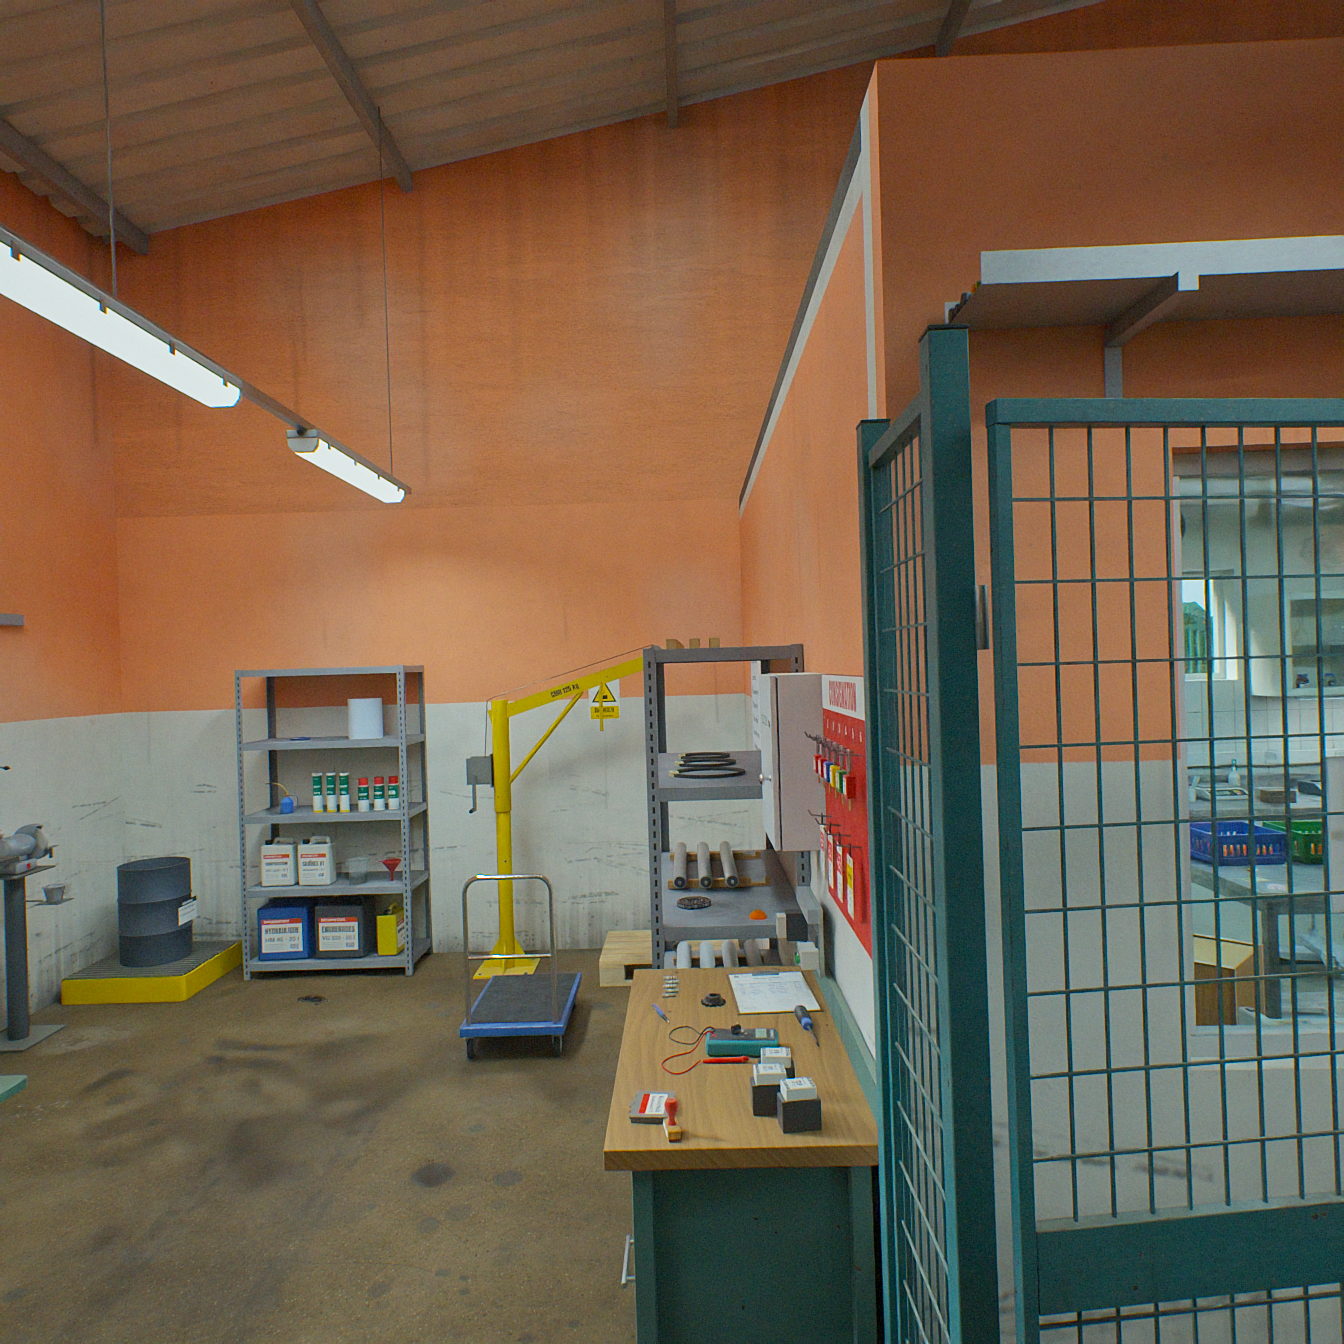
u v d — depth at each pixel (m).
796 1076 2.061
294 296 6.000
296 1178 3.364
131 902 5.414
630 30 5.196
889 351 1.663
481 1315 2.620
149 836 6.028
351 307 5.995
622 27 5.180
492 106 5.529
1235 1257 1.158
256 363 6.006
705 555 5.966
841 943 2.351
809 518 2.696
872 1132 1.809
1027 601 1.661
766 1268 1.838
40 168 5.020
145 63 4.615
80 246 5.772
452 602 5.992
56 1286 2.819
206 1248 2.974
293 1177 3.372
